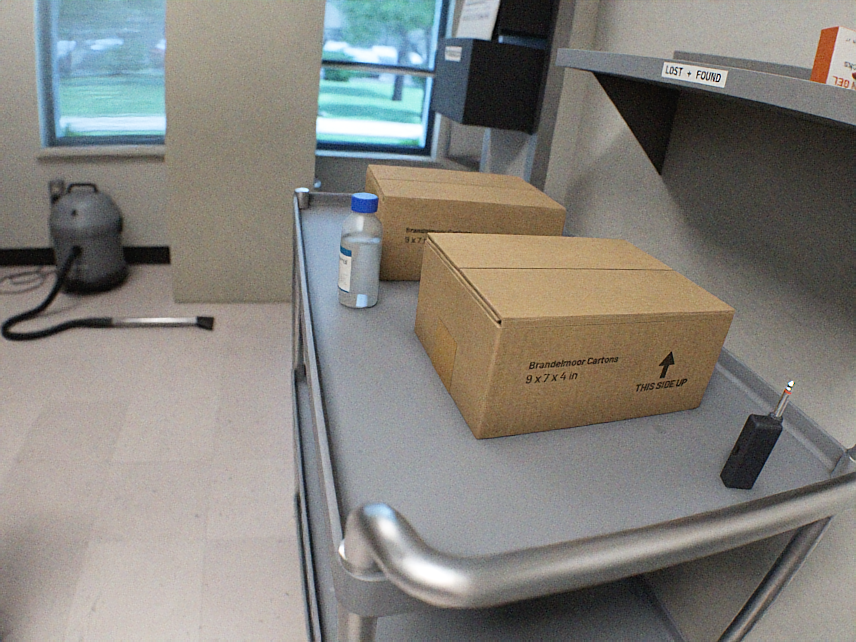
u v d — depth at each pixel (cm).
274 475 151.2
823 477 41.8
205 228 223.3
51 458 140.2
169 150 204.5
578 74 104.4
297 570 123.4
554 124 108.2
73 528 120.8
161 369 189.0
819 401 56.9
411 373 50.3
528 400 42.3
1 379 167.3
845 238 53.2
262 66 199.1
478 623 64.2
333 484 33.5
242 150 212.5
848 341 53.2
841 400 53.9
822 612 53.3
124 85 226.2
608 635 63.6
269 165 218.3
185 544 124.2
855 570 49.8
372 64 251.4
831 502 26.6
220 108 202.4
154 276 257.5
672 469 41.6
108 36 214.4
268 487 146.6
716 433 46.7
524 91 106.1
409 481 37.7
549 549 22.4
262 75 200.7
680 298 45.9
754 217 66.7
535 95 107.0
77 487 133.0
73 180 239.7
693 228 78.6
